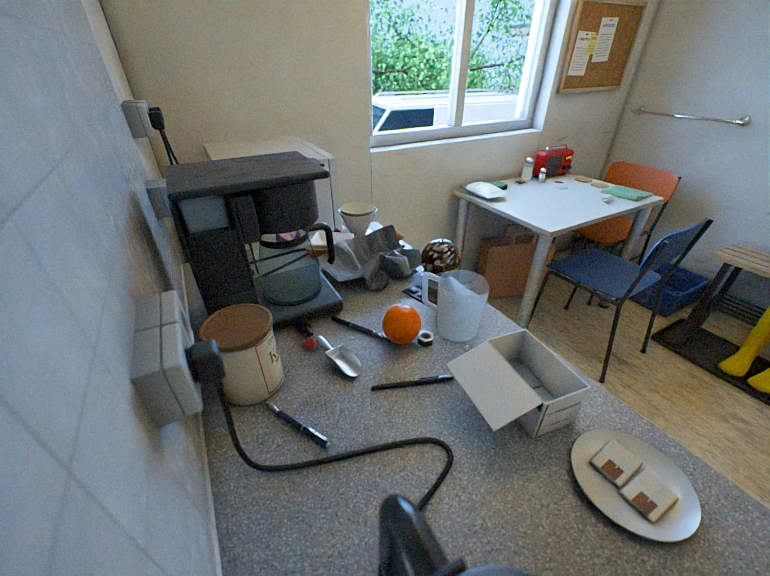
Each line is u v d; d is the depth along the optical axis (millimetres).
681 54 2098
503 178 2213
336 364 619
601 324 2150
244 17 1224
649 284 1675
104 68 680
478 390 516
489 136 2014
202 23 1179
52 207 248
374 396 580
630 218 2600
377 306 791
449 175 1995
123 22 1090
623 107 2438
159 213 769
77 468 181
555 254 2917
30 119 257
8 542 125
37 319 186
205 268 578
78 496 174
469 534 411
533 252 2248
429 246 846
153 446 303
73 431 187
